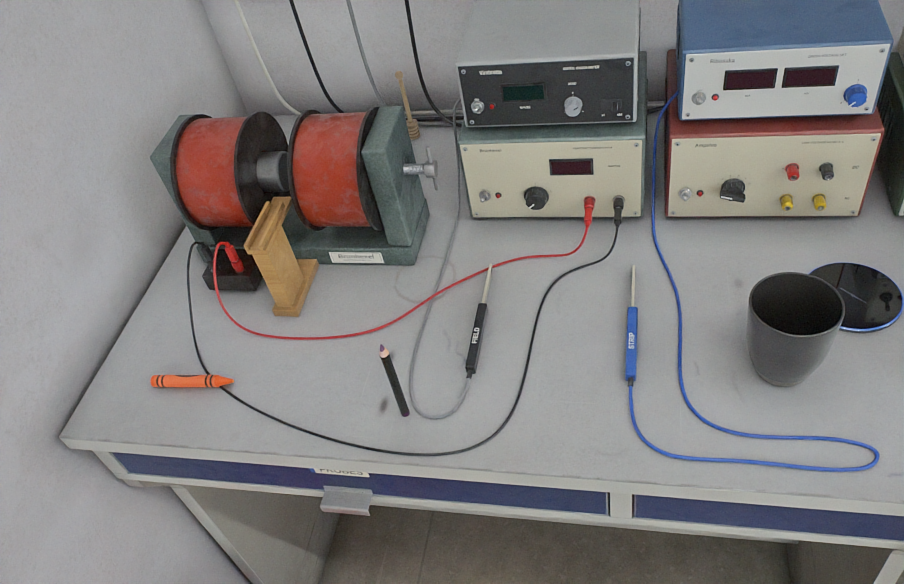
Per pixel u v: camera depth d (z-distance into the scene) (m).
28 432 0.844
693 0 0.859
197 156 0.906
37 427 0.857
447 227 1.006
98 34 0.939
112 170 0.969
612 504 0.792
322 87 1.167
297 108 1.271
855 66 0.770
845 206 0.878
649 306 0.858
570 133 0.886
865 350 0.773
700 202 0.911
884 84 0.923
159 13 1.056
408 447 0.782
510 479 0.755
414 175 0.954
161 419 0.861
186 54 1.120
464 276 0.939
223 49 1.211
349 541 1.598
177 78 1.100
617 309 0.863
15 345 0.824
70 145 0.897
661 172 1.012
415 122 1.142
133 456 0.915
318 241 0.983
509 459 0.753
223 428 0.838
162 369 0.914
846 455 0.699
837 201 0.875
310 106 1.263
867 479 0.680
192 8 1.132
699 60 0.795
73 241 0.905
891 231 0.876
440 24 1.112
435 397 0.820
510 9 0.915
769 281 0.733
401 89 1.103
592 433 0.758
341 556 1.578
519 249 0.955
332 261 0.986
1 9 0.797
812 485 0.685
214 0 1.149
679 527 0.802
